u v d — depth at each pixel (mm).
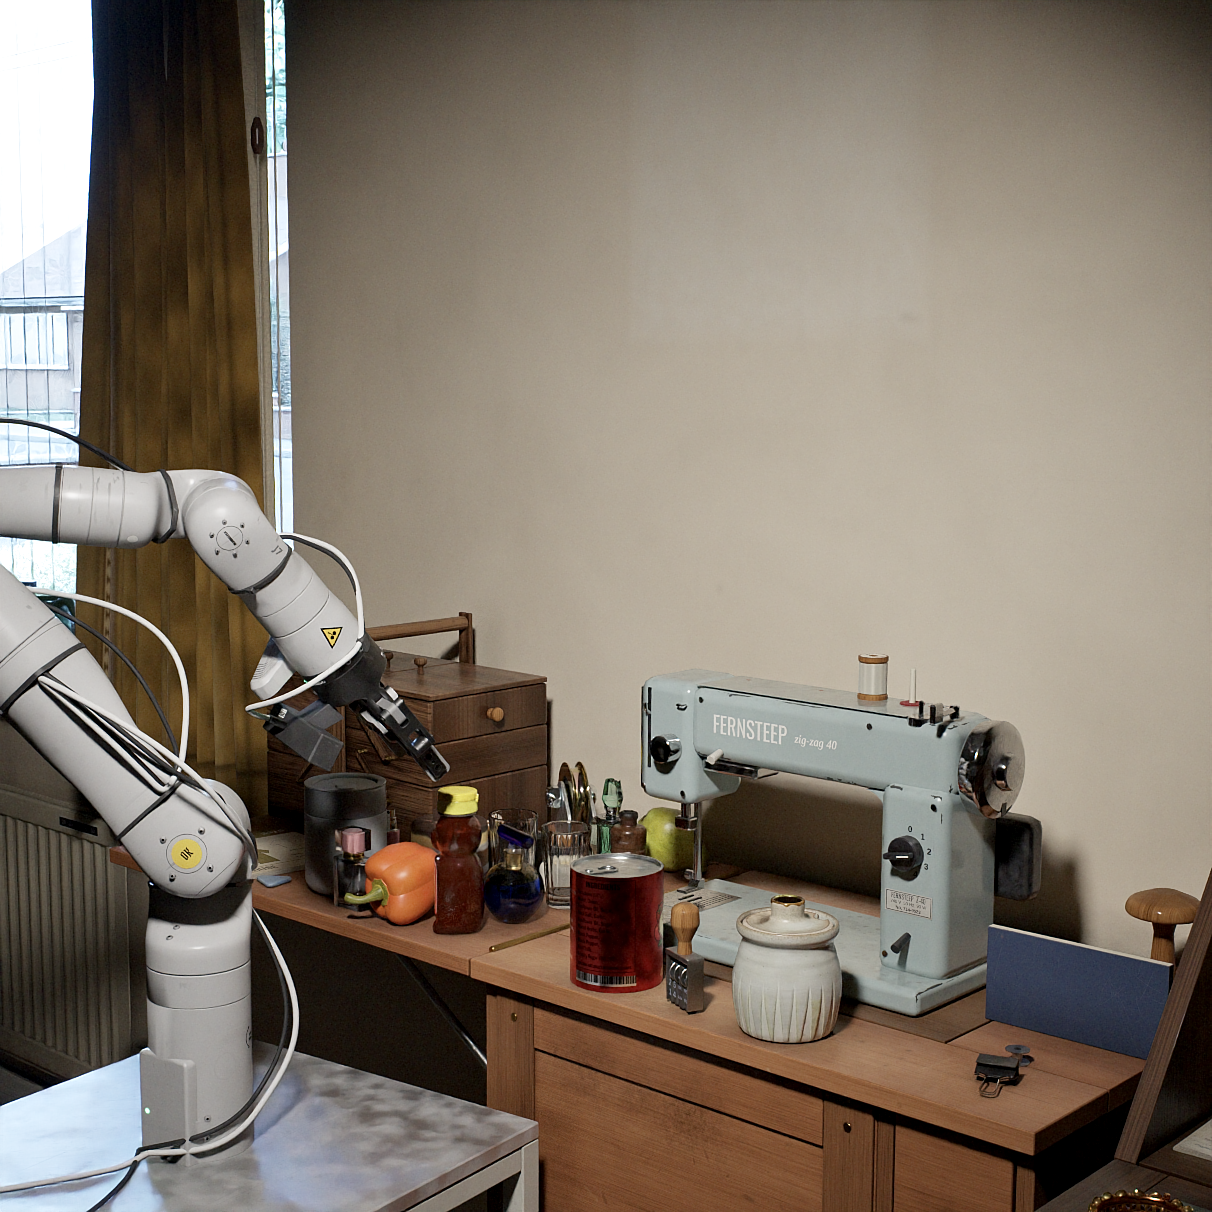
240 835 1672
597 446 2328
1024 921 1986
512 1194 1789
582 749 2393
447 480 2513
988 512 1970
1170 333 1818
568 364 2348
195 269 2522
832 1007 1645
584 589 2365
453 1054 2612
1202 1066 1483
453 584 2524
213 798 1621
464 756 2255
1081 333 1880
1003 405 1946
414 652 2589
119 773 1637
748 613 2194
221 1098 1699
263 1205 1614
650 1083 1737
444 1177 1682
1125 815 1897
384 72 2522
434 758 1854
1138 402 1847
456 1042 2605
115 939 3050
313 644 1786
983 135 1933
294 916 2052
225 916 1715
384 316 2566
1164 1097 1438
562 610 2394
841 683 2115
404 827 2261
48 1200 1622
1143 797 1882
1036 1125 1468
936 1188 1537
